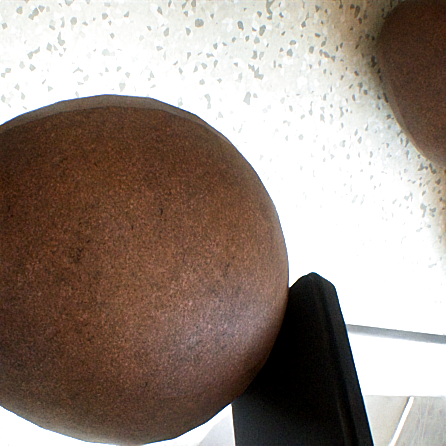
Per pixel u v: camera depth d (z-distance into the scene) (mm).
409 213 267
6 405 95
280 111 226
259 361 100
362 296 281
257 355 97
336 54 221
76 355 83
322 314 107
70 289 80
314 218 253
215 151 91
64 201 80
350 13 215
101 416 89
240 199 90
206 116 219
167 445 283
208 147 90
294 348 110
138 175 82
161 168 84
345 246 265
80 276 80
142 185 82
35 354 83
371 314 288
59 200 80
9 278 81
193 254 83
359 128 239
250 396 118
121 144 84
